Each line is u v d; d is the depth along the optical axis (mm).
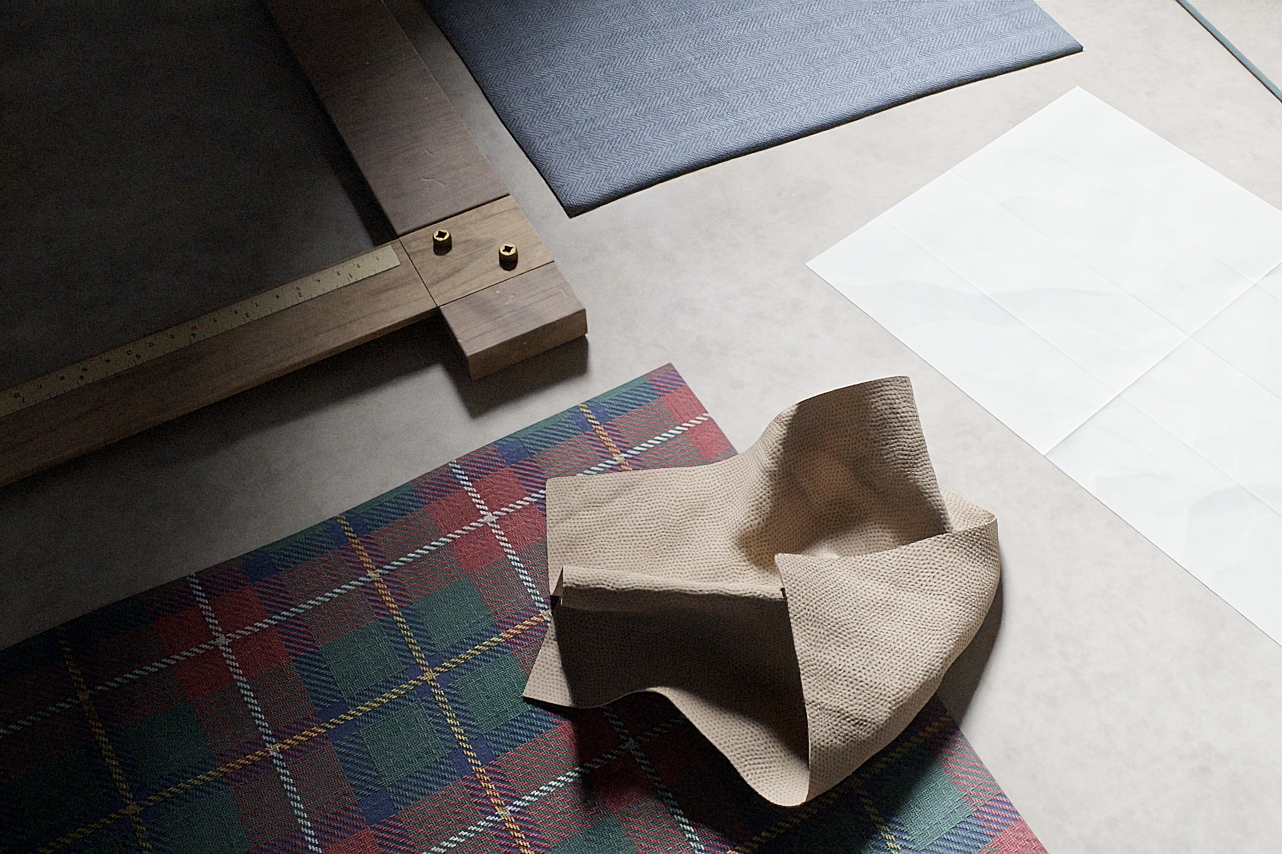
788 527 495
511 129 650
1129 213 613
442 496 514
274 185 628
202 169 635
